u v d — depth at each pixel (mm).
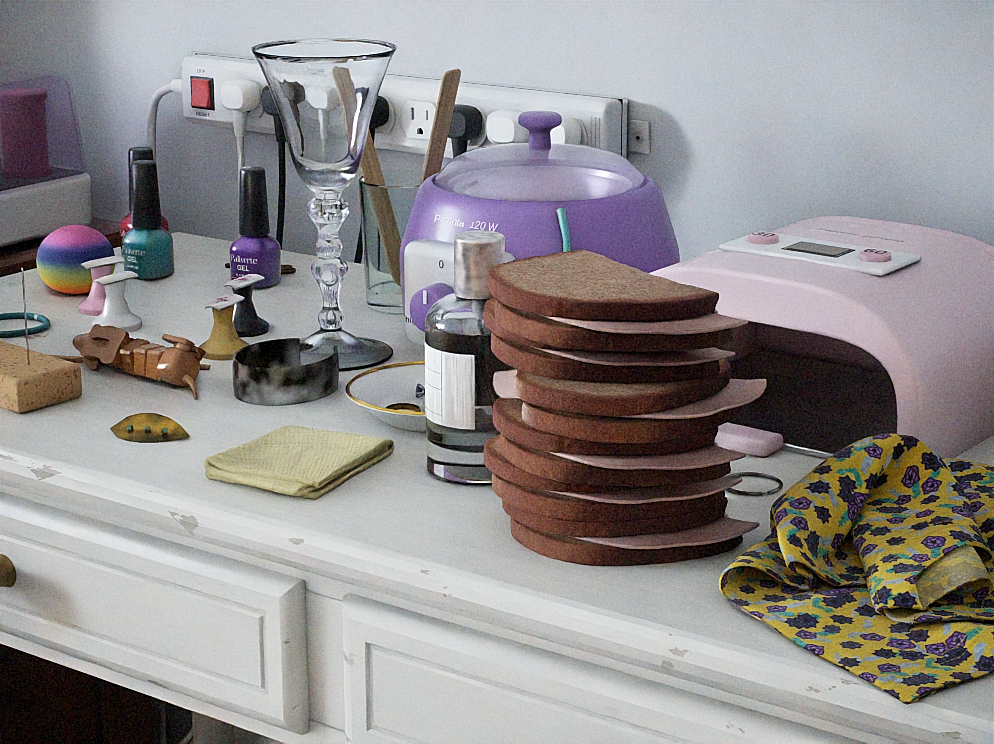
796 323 1054
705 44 1348
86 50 1685
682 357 905
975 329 1075
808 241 1130
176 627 1046
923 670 808
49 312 1341
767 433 1070
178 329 1301
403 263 1227
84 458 1061
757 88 1333
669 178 1388
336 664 999
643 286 904
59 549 1088
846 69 1294
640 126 1388
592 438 891
